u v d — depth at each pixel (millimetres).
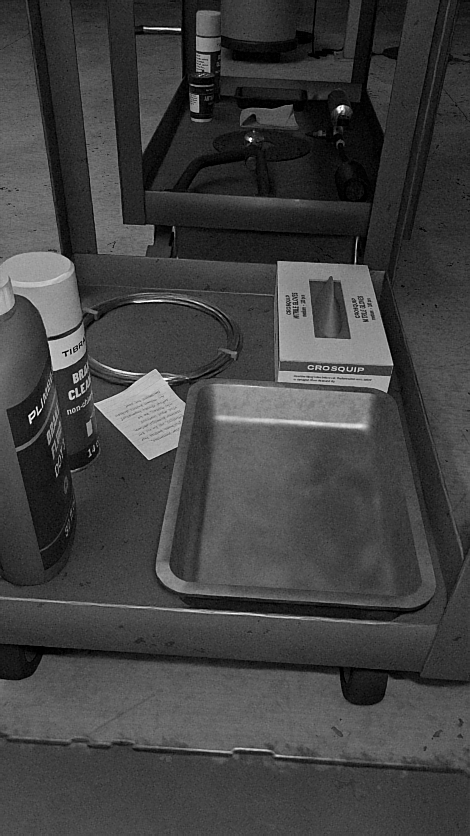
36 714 600
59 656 645
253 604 512
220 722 600
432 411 973
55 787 552
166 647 502
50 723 594
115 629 491
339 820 541
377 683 563
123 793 551
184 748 581
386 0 4683
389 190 843
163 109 2216
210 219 1137
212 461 661
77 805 542
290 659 504
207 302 900
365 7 1685
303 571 559
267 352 826
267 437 693
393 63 2956
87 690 619
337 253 1386
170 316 886
